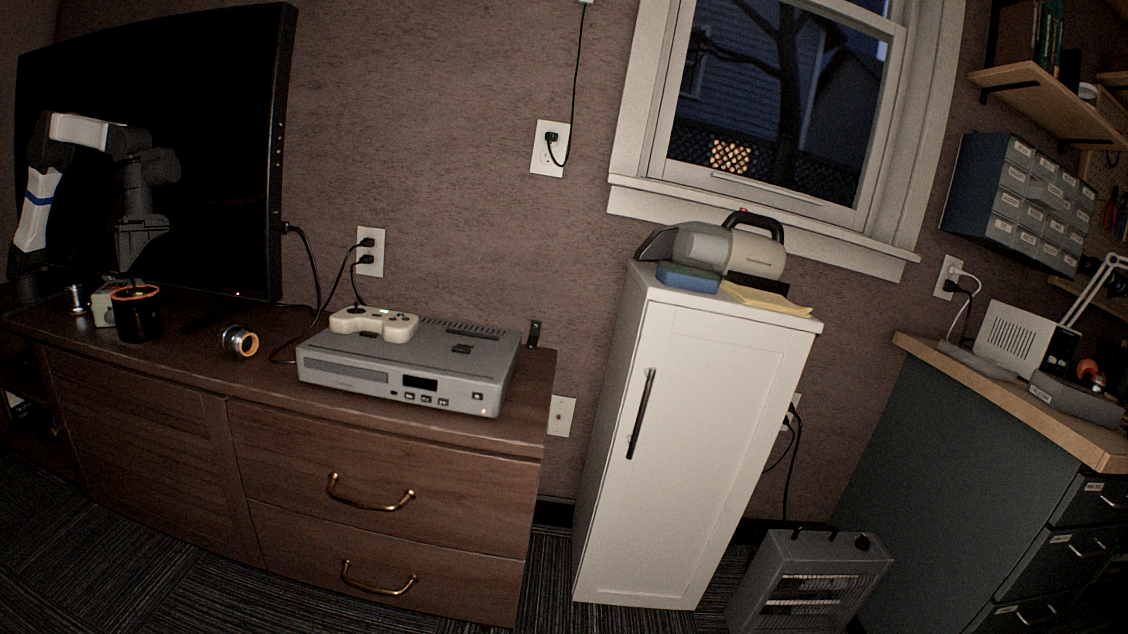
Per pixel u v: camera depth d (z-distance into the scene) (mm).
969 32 707
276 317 832
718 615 967
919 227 876
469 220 912
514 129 843
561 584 1002
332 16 744
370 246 915
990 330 873
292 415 575
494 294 971
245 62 584
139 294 588
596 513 806
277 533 664
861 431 1096
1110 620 839
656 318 666
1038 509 528
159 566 728
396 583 694
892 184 904
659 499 802
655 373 653
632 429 737
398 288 967
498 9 752
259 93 606
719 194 960
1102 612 883
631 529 830
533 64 795
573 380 1045
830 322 984
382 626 792
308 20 743
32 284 601
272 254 723
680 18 822
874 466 1000
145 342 609
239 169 653
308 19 742
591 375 1040
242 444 595
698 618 953
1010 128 782
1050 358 698
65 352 545
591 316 987
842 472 1146
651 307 660
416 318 722
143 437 605
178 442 612
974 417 718
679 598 900
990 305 881
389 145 852
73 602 547
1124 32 608
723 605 998
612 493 787
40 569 561
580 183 883
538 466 593
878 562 773
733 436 751
